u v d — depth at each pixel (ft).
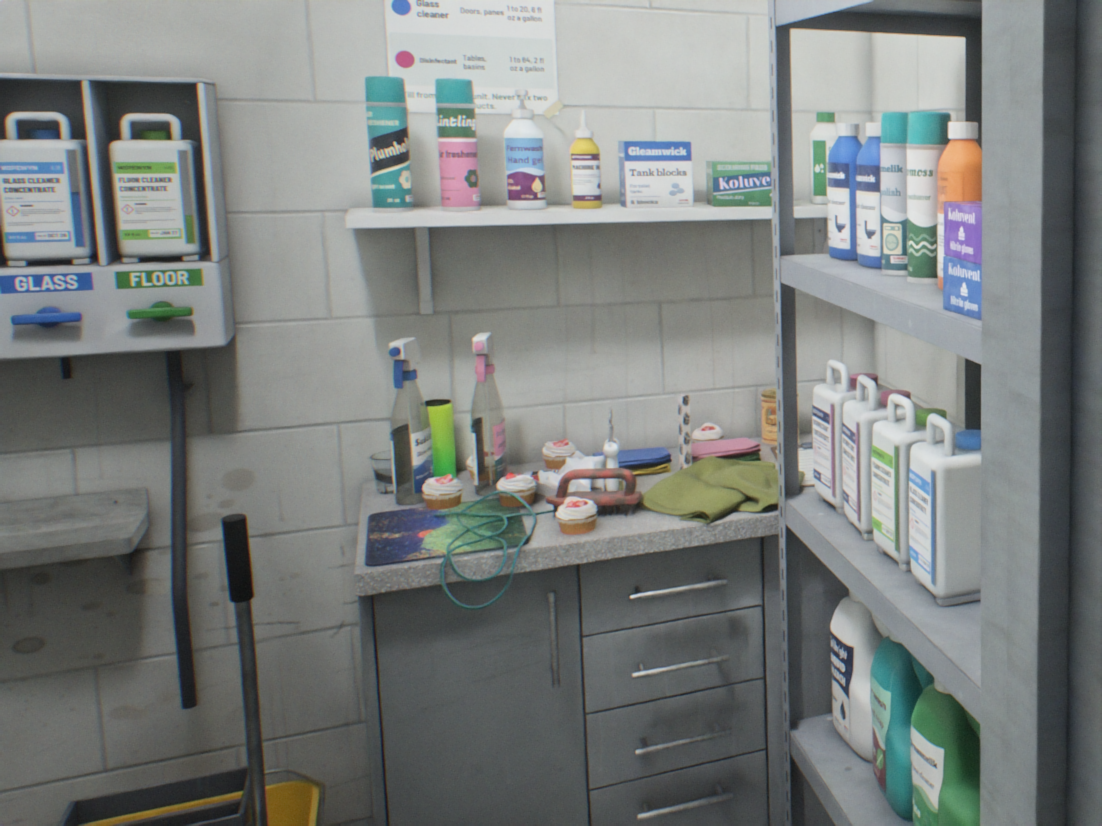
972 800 5.675
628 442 8.530
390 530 6.771
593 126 8.158
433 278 7.811
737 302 8.775
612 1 8.117
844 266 6.325
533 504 7.312
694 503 7.209
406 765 6.513
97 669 7.214
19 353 6.468
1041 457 1.490
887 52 8.729
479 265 7.931
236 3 7.132
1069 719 1.555
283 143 7.330
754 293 8.827
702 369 8.715
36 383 6.907
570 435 8.337
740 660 7.340
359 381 7.683
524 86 7.919
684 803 7.151
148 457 7.203
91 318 6.597
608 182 8.249
